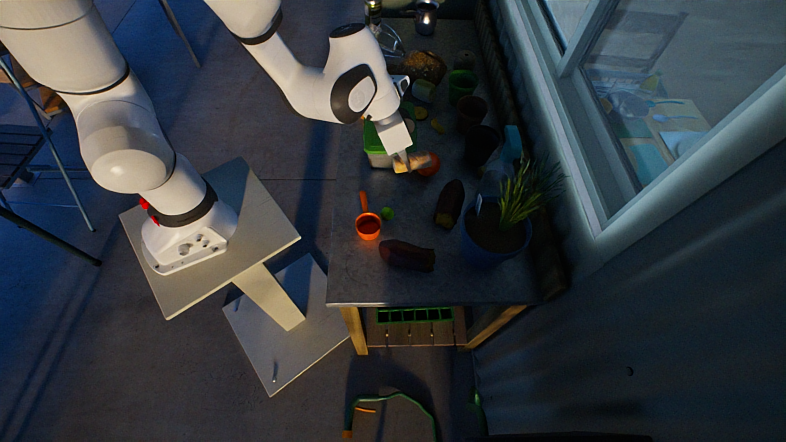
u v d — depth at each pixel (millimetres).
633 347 567
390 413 1453
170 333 1589
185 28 2834
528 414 1001
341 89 576
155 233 746
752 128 380
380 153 930
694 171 451
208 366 1522
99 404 1433
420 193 975
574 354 747
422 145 1070
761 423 389
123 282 1706
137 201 1953
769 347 380
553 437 564
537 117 905
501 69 1121
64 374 1486
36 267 1730
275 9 461
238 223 864
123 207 1929
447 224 896
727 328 416
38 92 2347
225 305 1665
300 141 2232
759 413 389
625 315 602
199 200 724
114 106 527
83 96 518
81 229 1849
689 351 477
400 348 1590
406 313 1444
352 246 881
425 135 1093
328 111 599
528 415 1004
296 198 2001
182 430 1396
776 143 357
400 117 735
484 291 830
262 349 1554
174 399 1452
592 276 683
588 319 694
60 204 1758
